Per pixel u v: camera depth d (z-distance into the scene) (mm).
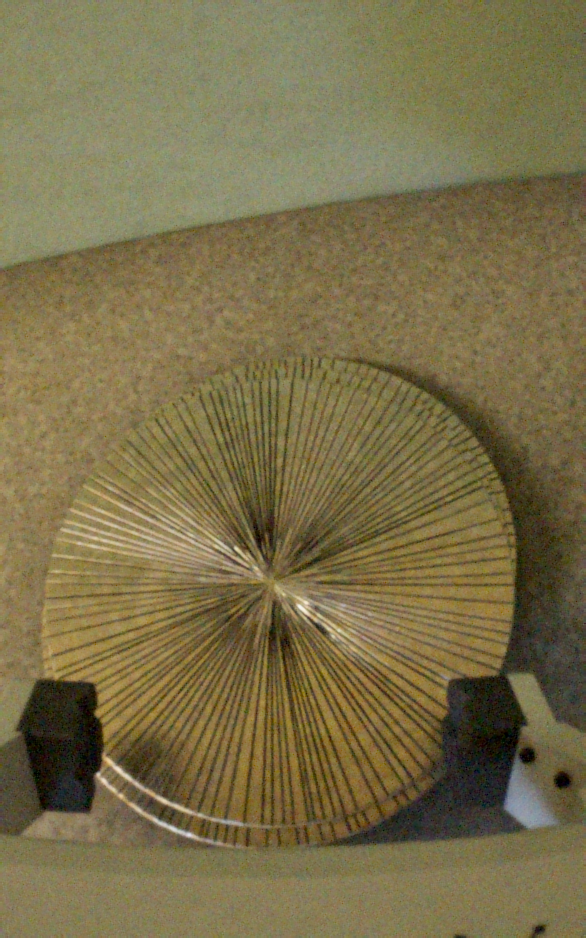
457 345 216
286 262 235
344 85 206
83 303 235
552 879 77
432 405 197
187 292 233
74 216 235
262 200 241
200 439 187
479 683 130
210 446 186
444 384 211
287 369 202
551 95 215
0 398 222
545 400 206
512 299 222
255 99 207
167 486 183
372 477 179
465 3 184
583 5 184
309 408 189
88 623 169
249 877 80
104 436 213
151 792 151
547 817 115
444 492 176
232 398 192
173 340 225
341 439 184
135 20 178
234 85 202
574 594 181
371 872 80
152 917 73
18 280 243
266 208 245
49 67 186
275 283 232
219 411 191
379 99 212
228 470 183
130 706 160
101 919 72
